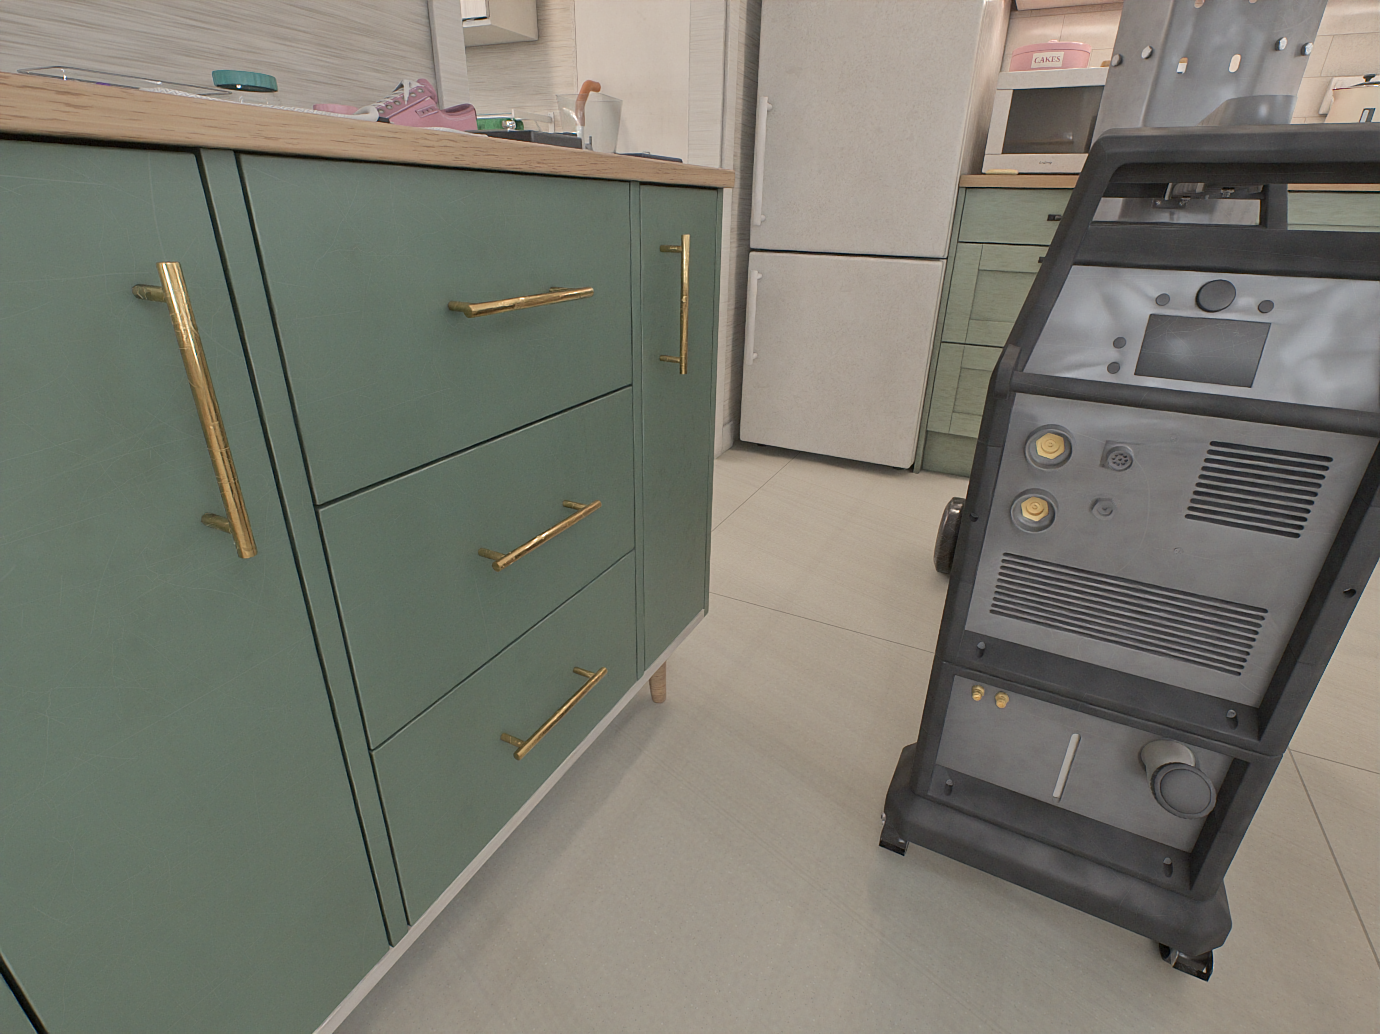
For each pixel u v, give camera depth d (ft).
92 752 1.227
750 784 3.440
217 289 1.259
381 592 1.746
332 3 3.017
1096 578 2.292
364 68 3.208
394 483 1.714
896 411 7.124
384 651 1.795
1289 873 3.039
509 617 2.247
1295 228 5.503
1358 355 1.819
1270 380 1.909
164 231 1.167
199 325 1.244
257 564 1.434
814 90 6.395
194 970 1.491
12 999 1.192
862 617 4.872
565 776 3.461
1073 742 2.573
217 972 1.542
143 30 2.443
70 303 1.073
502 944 2.672
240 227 1.273
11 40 2.153
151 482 1.225
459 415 1.866
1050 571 2.373
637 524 2.920
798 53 6.344
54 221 1.037
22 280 1.018
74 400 1.102
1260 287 1.887
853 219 6.645
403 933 2.088
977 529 2.312
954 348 6.932
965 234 6.527
